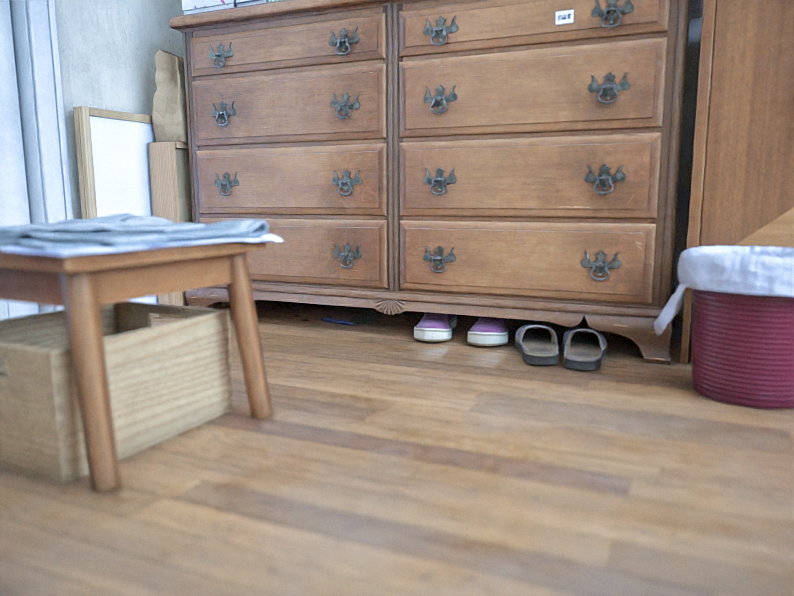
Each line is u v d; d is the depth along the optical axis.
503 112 1.498
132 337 0.921
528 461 0.905
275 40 1.712
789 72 1.264
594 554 0.671
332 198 1.713
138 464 0.899
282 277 1.818
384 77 1.609
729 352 1.129
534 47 1.459
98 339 0.815
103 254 0.797
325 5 1.621
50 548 0.686
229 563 0.657
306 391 1.230
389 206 1.658
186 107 1.879
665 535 0.707
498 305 1.563
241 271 1.048
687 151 1.839
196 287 0.978
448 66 1.534
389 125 1.624
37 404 0.836
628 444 0.965
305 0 1.638
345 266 1.716
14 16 1.644
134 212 1.902
